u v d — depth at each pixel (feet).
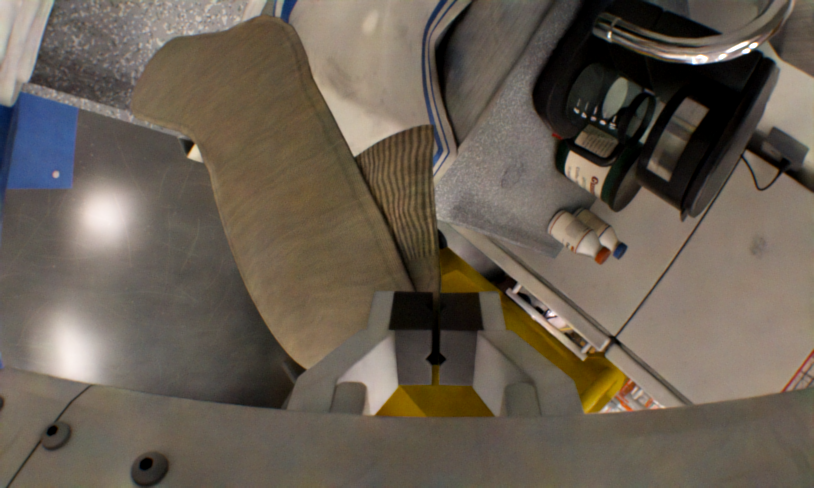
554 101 2.306
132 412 0.202
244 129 0.590
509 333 0.300
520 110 2.384
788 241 2.952
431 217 0.388
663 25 1.890
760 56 1.586
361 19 1.620
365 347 0.291
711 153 1.705
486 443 0.188
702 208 2.047
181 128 0.718
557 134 2.605
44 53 0.874
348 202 0.455
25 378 0.218
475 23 2.278
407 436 0.195
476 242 4.853
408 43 2.047
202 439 0.190
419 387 5.088
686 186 1.851
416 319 0.320
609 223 3.984
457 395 5.085
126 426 0.193
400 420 0.206
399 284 0.399
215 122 0.646
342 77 1.605
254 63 0.640
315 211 0.469
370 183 0.461
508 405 0.238
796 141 2.675
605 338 3.868
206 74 0.719
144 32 1.030
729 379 3.122
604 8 2.097
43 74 0.903
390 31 1.833
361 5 1.603
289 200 0.493
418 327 0.311
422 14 2.159
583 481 0.166
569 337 21.323
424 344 0.316
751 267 3.136
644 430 0.185
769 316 2.987
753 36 0.897
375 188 0.453
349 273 0.421
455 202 2.517
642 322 3.675
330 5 1.511
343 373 0.267
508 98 2.251
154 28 1.042
